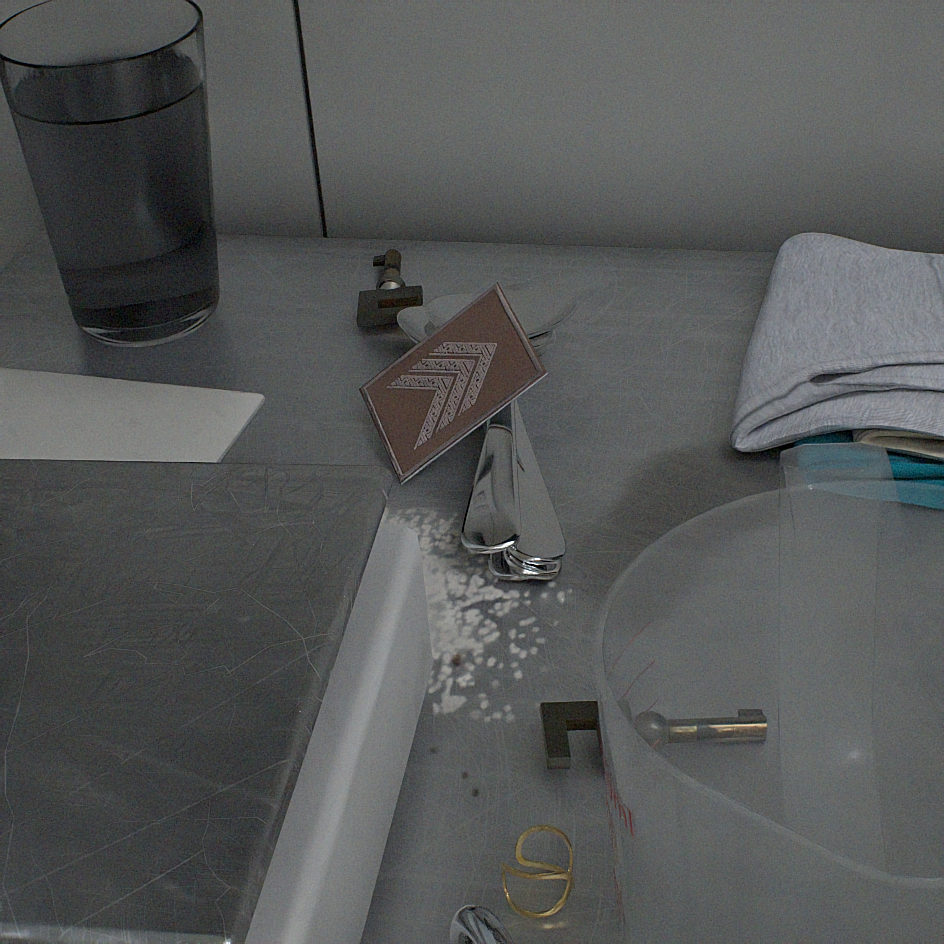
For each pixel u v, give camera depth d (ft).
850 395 2.305
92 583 1.763
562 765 1.902
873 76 2.666
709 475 2.337
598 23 2.708
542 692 2.035
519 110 2.801
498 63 2.770
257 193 2.961
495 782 1.929
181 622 1.707
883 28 2.628
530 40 2.742
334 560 1.765
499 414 2.346
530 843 1.857
